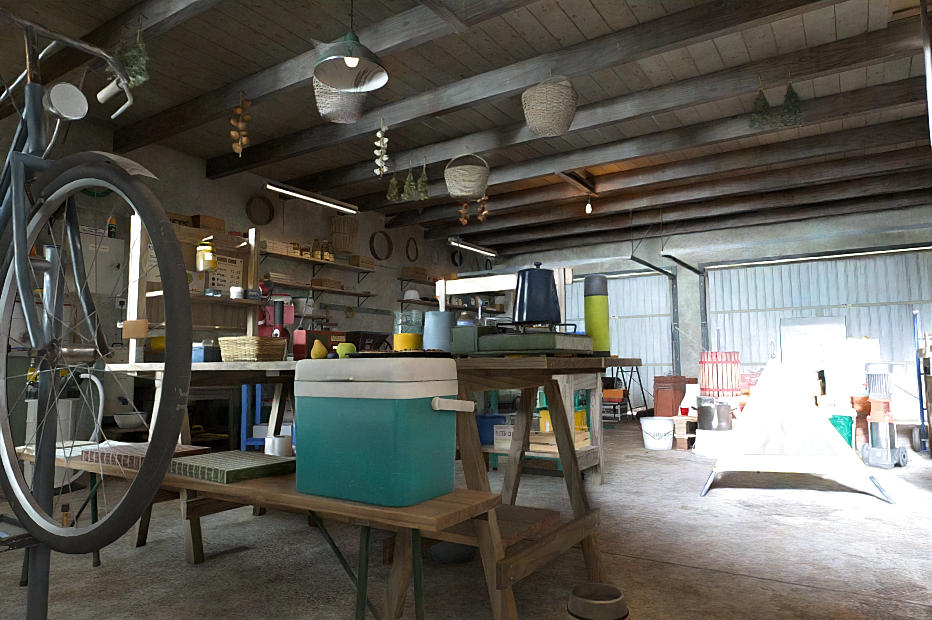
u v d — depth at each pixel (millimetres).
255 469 1576
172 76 4163
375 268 7809
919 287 7217
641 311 9033
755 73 4011
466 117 4894
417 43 3421
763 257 8114
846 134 5209
